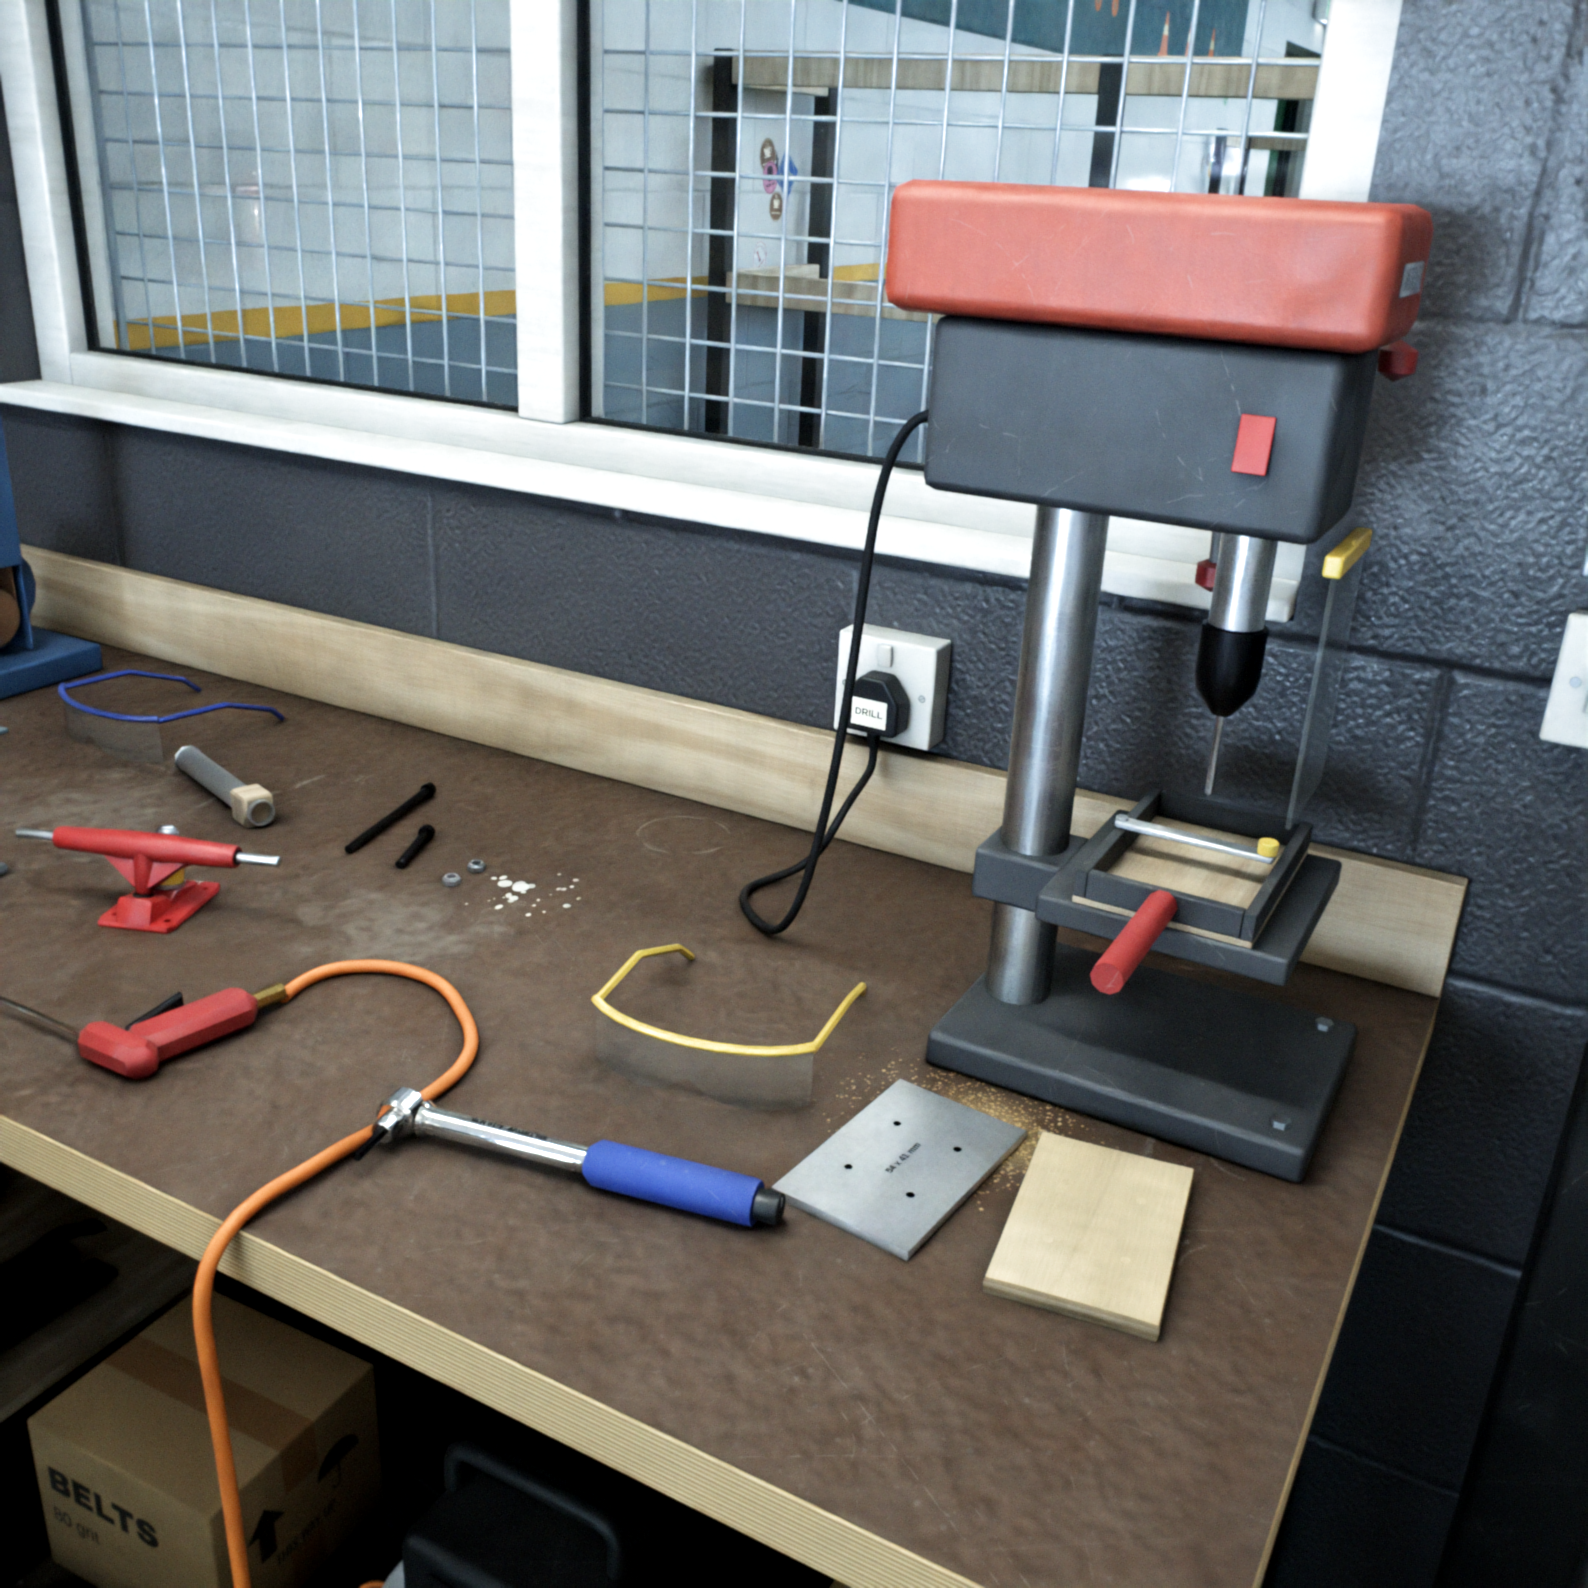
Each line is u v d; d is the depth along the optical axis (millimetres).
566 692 1403
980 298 837
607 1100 934
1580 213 927
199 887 1160
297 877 1194
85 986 1029
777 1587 1661
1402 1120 972
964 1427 705
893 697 1201
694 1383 722
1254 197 782
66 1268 1866
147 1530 1530
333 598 1541
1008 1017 998
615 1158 841
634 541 1340
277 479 1526
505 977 1066
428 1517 1366
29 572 1611
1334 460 791
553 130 1303
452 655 1457
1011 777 969
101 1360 1921
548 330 1369
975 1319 771
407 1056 968
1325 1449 1289
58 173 1628
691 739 1350
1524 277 952
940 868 1264
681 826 1319
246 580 1594
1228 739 1136
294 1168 839
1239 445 800
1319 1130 911
